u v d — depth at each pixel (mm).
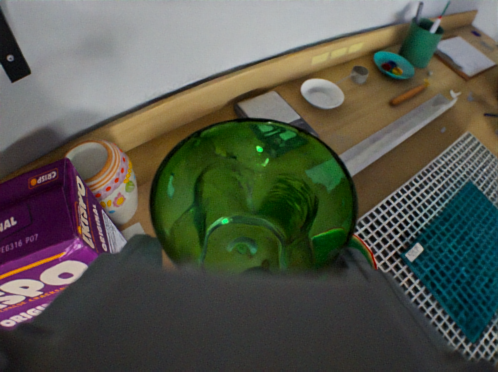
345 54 587
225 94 486
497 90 623
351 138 486
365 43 595
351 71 569
